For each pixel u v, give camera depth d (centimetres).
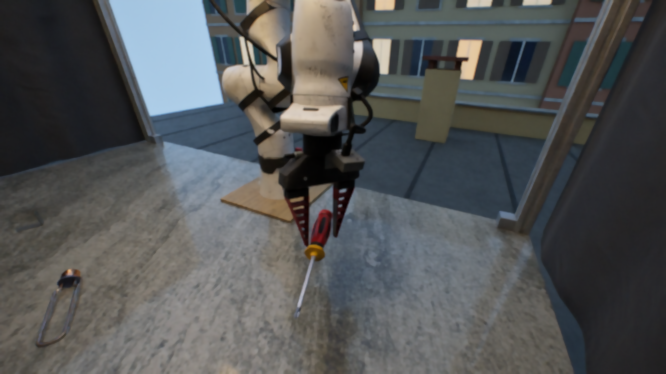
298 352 39.6
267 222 69.3
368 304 47.6
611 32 46.6
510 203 242.3
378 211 75.9
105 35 104.5
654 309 29.8
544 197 62.4
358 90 35.2
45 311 44.3
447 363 38.9
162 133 403.0
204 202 77.2
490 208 233.1
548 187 61.0
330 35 30.6
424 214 75.3
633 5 43.6
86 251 57.4
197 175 93.5
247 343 40.6
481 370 38.1
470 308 47.5
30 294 47.2
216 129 432.7
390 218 72.9
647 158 36.1
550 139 57.7
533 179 62.6
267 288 50.1
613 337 35.3
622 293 37.3
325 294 49.2
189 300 47.1
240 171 97.7
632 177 38.1
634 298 34.3
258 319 44.2
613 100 49.4
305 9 30.2
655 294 30.6
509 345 41.6
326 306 46.9
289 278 52.4
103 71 106.6
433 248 62.1
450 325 44.4
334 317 45.0
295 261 56.7
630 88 42.3
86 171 93.5
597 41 47.2
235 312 45.3
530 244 64.6
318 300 48.0
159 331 41.8
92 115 107.5
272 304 46.9
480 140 425.0
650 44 41.5
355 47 41.7
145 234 63.2
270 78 62.9
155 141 122.3
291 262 56.4
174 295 48.0
